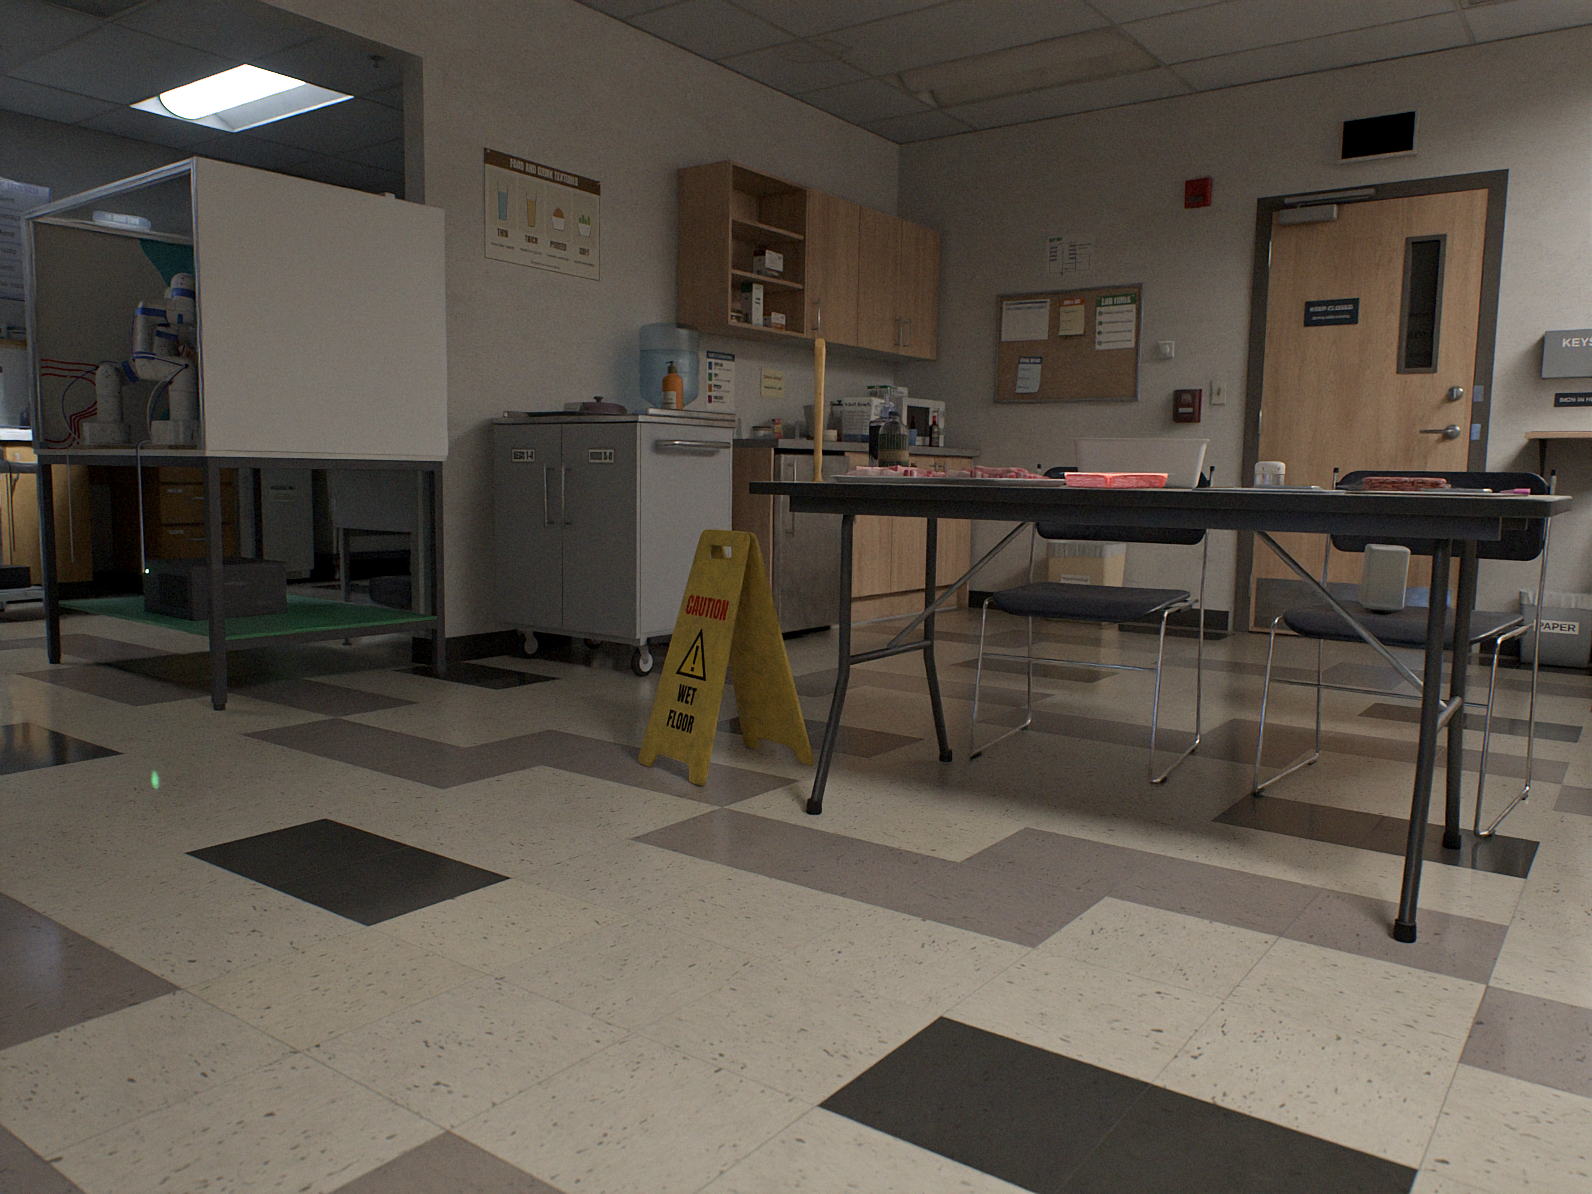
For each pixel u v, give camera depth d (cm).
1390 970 186.4
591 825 255.2
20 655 464.0
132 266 460.5
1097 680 448.5
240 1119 138.5
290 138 703.9
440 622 427.2
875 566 601.6
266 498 732.5
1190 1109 144.3
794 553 538.1
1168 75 568.0
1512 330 521.5
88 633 526.2
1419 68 534.9
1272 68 556.1
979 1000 173.3
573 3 489.2
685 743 295.8
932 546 301.5
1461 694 235.9
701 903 210.2
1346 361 561.0
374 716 362.3
